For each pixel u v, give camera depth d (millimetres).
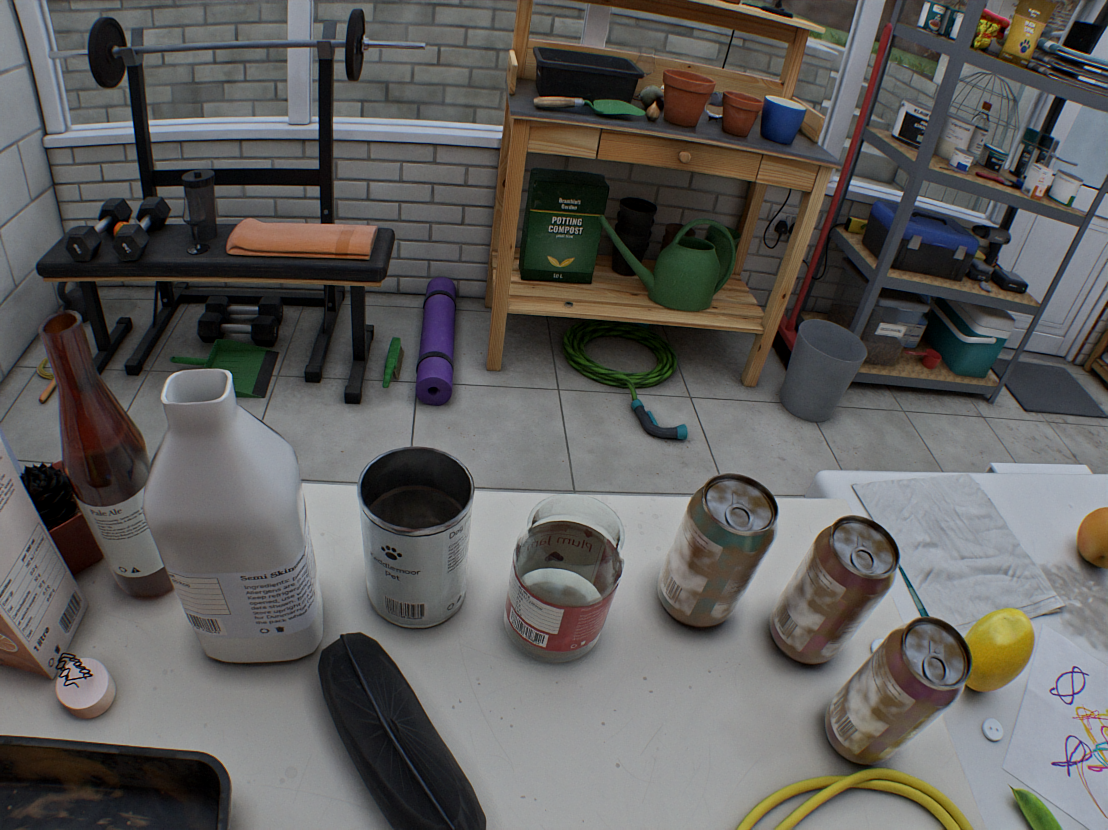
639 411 2124
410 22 3156
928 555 650
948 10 1760
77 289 2119
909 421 2342
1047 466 842
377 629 467
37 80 1818
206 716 392
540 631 438
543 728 425
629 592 521
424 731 370
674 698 453
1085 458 2346
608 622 497
